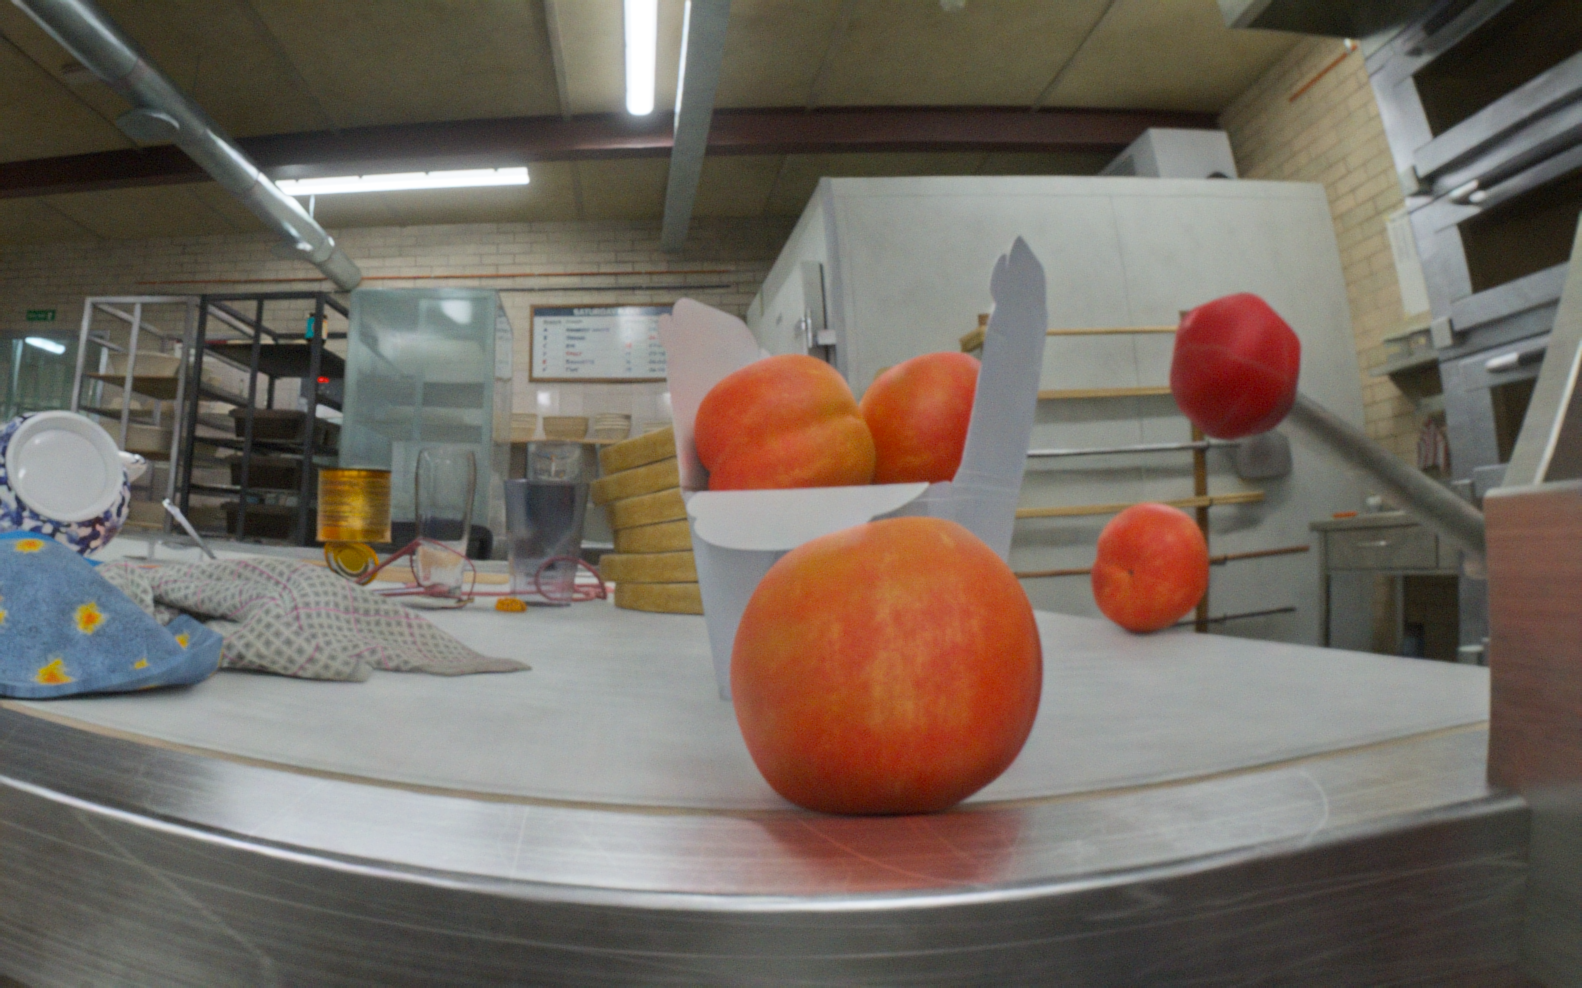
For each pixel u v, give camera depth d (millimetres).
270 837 137
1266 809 84
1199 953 72
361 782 220
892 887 101
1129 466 2347
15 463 783
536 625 612
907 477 319
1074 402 2492
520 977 114
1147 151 2871
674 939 108
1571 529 52
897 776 142
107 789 154
